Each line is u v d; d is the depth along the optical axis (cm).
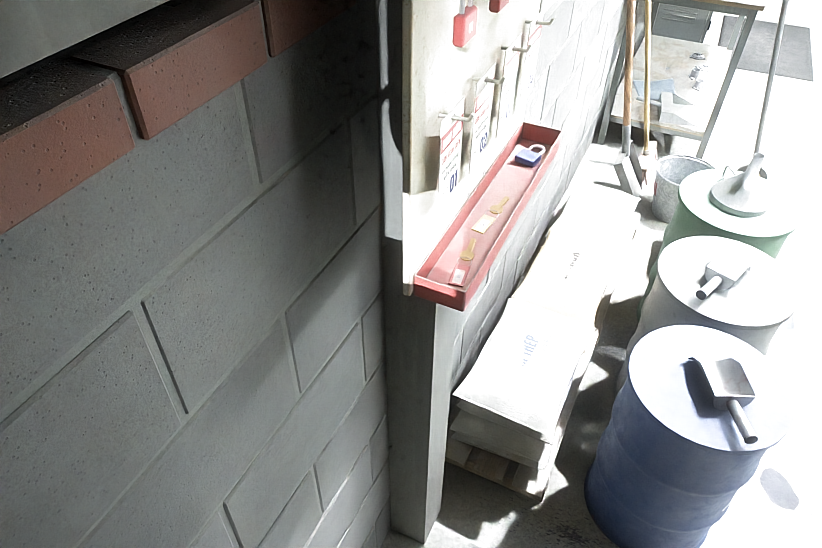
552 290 219.5
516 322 197.3
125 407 62.5
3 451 50.6
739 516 191.7
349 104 85.7
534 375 181.3
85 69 50.4
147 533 72.9
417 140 72.8
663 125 329.4
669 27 424.8
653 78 370.2
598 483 184.9
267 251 78.2
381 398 139.7
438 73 72.4
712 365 157.9
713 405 149.3
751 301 175.1
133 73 50.3
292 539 115.7
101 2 46.5
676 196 284.9
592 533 187.6
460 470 202.7
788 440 211.5
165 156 57.4
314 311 95.5
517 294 220.9
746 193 202.2
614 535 184.4
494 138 103.6
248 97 65.6
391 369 135.4
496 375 181.3
